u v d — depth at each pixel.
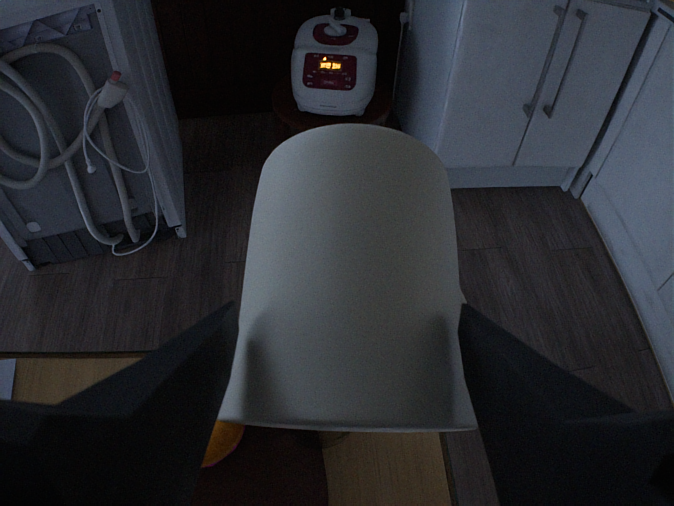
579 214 1.595
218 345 0.109
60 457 0.052
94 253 1.423
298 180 0.137
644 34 1.092
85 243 1.374
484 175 1.579
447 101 1.253
